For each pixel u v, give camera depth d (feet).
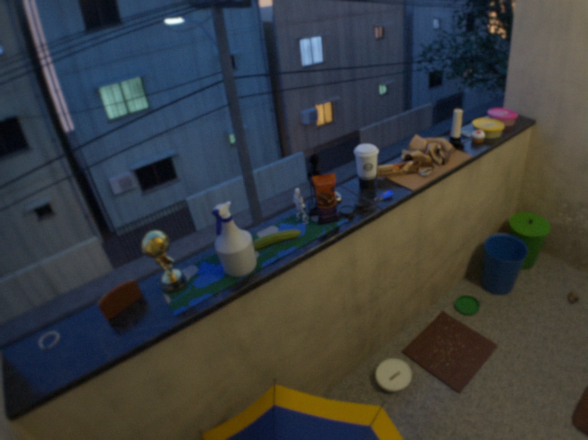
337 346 5.193
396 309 5.985
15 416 2.247
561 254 7.659
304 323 4.477
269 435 3.301
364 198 4.821
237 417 3.654
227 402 4.039
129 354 2.870
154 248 3.175
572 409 4.938
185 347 3.351
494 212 7.332
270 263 3.804
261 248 4.009
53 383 2.509
